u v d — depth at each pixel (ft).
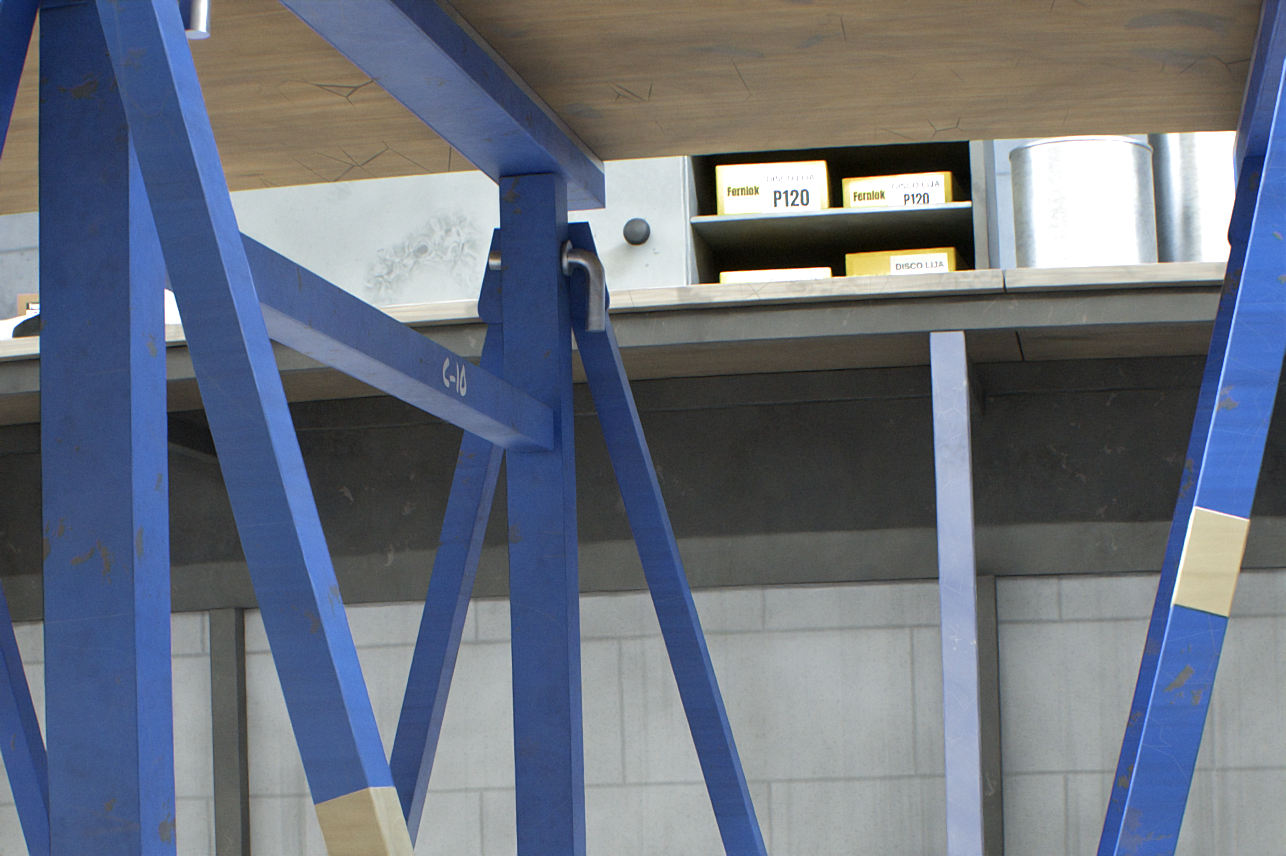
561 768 5.286
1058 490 11.522
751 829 5.337
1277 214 2.956
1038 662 11.629
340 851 2.881
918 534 11.656
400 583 12.149
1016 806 11.669
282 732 12.355
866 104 5.143
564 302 5.315
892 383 11.560
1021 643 11.642
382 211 10.963
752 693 11.897
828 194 10.884
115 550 3.047
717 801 5.350
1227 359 2.973
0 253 12.585
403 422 12.023
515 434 5.001
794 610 11.846
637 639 11.997
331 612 2.920
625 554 11.930
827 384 11.620
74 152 3.046
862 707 11.797
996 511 11.582
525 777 5.303
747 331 9.976
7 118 3.038
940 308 9.823
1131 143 9.941
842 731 11.819
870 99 5.104
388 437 12.140
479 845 12.177
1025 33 4.622
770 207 10.825
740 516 11.817
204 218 2.895
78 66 3.042
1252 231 2.963
